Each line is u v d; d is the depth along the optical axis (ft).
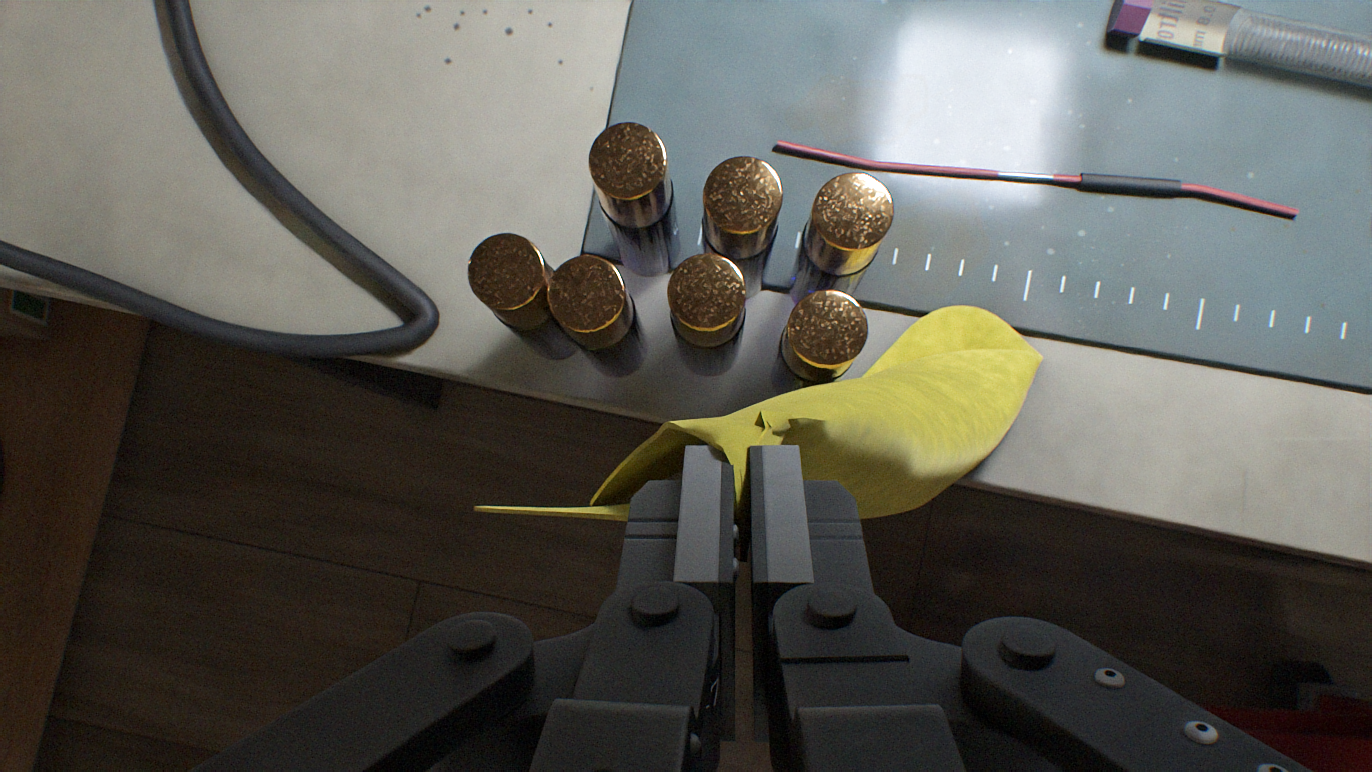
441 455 3.651
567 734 0.321
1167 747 0.334
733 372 1.188
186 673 3.627
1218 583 3.500
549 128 1.221
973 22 1.199
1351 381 1.147
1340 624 3.473
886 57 1.200
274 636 3.624
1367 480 1.148
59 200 1.239
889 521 3.563
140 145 1.241
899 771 0.304
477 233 1.215
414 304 1.188
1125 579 3.514
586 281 0.914
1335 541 1.144
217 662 3.625
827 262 0.950
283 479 3.668
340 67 1.238
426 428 3.661
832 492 0.506
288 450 3.676
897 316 1.185
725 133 1.201
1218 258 1.165
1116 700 0.352
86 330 3.471
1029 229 1.176
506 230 1.213
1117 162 1.178
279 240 1.224
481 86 1.229
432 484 3.644
